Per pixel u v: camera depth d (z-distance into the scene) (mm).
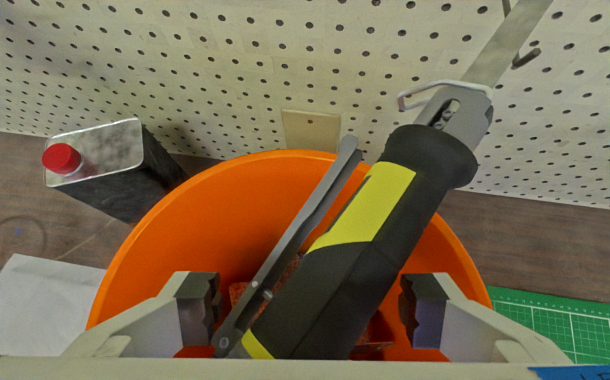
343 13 252
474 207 508
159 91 393
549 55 258
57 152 335
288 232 120
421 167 108
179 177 458
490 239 489
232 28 284
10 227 531
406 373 58
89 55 350
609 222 490
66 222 530
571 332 435
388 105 348
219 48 309
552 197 488
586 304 447
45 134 577
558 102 304
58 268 497
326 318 92
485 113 118
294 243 126
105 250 509
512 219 499
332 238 104
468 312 86
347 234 103
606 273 464
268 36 286
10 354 450
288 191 294
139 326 85
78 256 508
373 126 389
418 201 104
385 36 266
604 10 218
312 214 131
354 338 94
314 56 299
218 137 481
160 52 328
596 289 457
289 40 286
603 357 423
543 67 269
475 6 230
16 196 551
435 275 104
